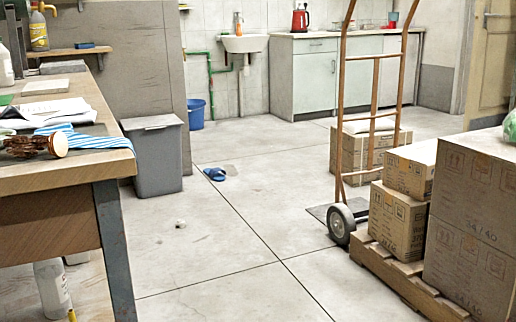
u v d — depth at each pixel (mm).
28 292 1355
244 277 1841
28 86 1311
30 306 1287
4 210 649
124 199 2648
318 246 2067
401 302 1662
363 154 2683
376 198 1809
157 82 2739
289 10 4549
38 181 635
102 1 2480
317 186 2766
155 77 2726
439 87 4615
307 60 4185
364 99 4595
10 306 1282
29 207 663
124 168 682
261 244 2096
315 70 4252
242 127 4228
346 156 2754
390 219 1738
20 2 1549
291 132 4010
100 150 717
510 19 3222
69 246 707
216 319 1596
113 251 735
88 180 665
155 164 2603
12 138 678
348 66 4395
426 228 1666
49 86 1293
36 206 667
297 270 1881
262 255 2002
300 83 4225
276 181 2864
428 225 1510
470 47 4305
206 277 1849
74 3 2423
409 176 1662
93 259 1544
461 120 4266
